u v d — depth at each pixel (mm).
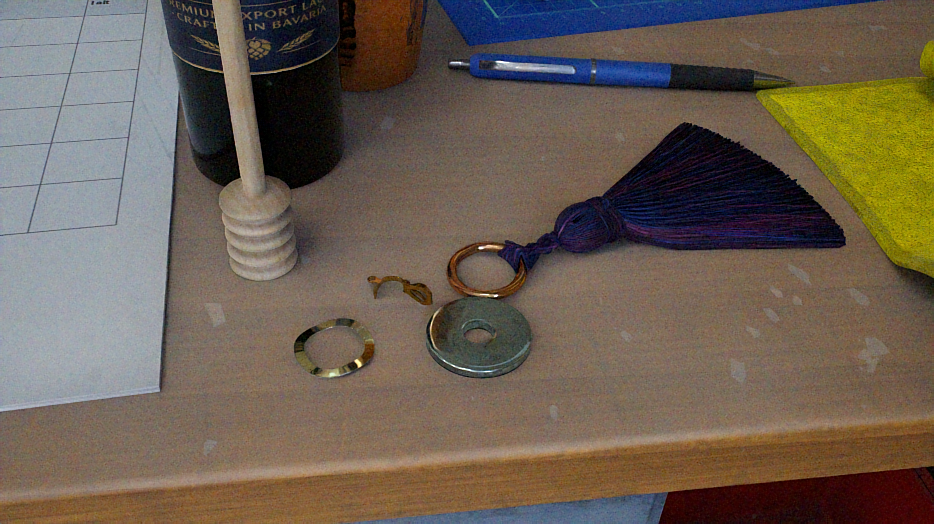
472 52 382
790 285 273
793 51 396
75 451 214
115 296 253
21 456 213
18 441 216
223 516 220
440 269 272
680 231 283
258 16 256
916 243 285
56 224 276
